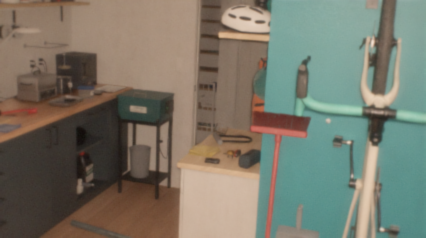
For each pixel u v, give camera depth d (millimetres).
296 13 2423
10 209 3397
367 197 1721
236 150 3040
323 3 2377
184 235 2984
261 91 2867
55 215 3915
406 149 2407
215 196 2869
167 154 4731
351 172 2219
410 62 2320
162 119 4514
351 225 2566
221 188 2847
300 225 2618
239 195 2824
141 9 4664
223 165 2866
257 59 5814
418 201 2443
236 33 2645
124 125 4860
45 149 3691
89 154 4709
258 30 2638
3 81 4088
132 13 4699
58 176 3891
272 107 2557
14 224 3456
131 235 3964
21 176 3466
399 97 2366
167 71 4720
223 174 2825
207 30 7611
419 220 2461
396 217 2490
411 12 2274
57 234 3933
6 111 3684
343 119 2464
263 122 2521
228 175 2818
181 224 2975
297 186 2607
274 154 2517
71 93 4435
